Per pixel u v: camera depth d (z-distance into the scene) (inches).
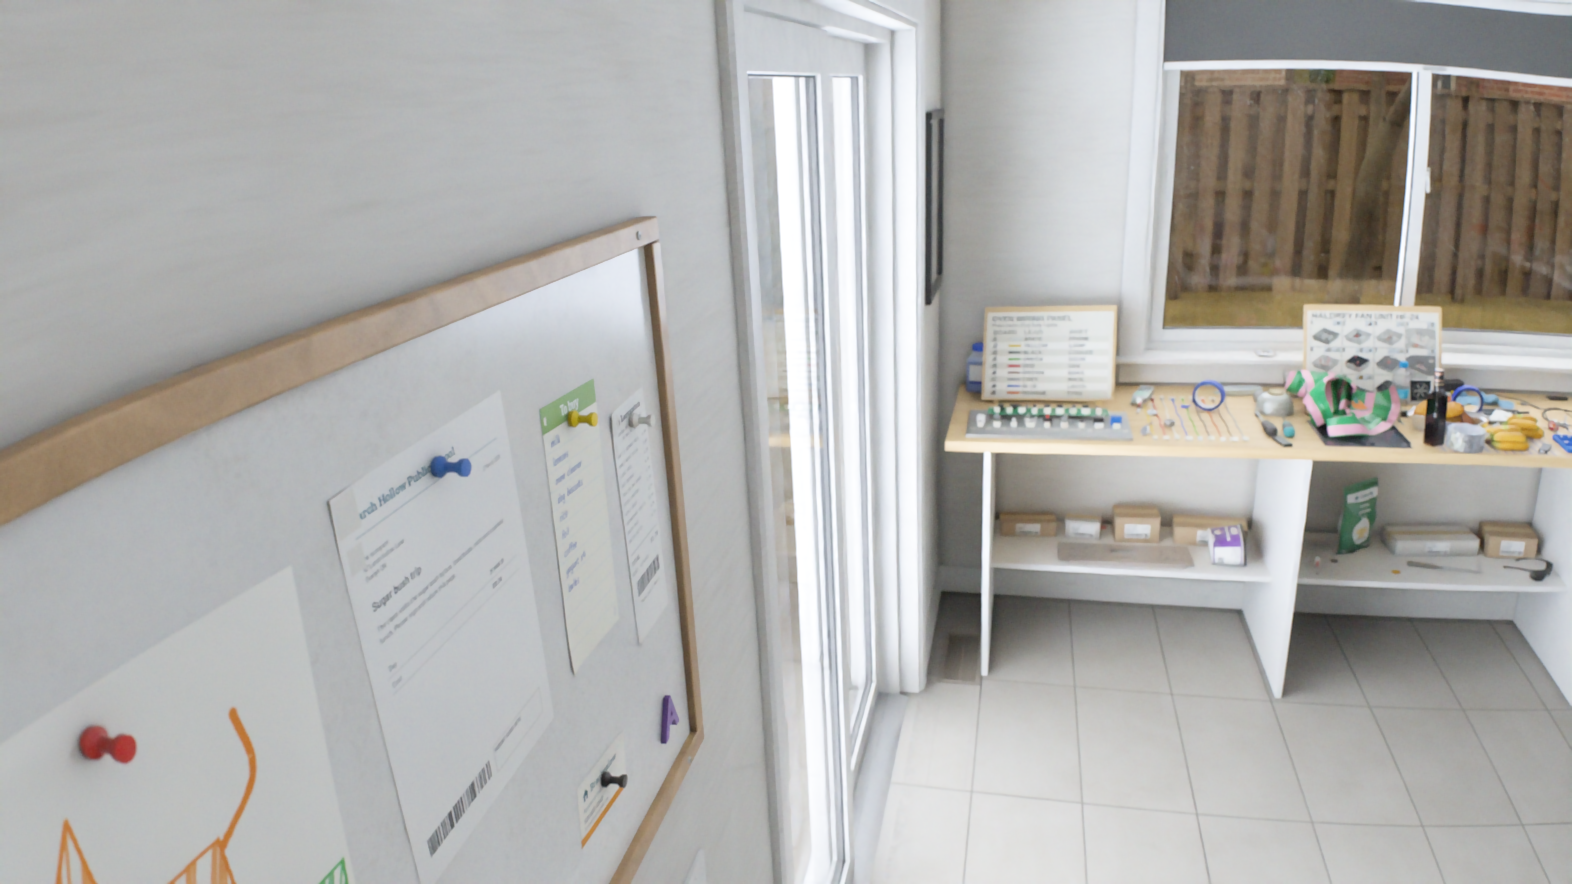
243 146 17.05
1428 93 129.02
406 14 21.41
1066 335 140.23
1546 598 133.50
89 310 14.12
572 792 30.03
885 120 111.55
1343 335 132.49
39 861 12.73
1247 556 141.73
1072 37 133.17
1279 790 114.41
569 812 29.88
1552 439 117.26
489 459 24.70
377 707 20.78
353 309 20.13
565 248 27.78
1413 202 134.17
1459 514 142.33
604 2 31.23
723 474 44.81
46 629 13.19
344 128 19.65
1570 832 100.81
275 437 17.74
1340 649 141.50
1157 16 129.68
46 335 13.37
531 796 27.51
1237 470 147.39
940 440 155.57
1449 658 137.01
